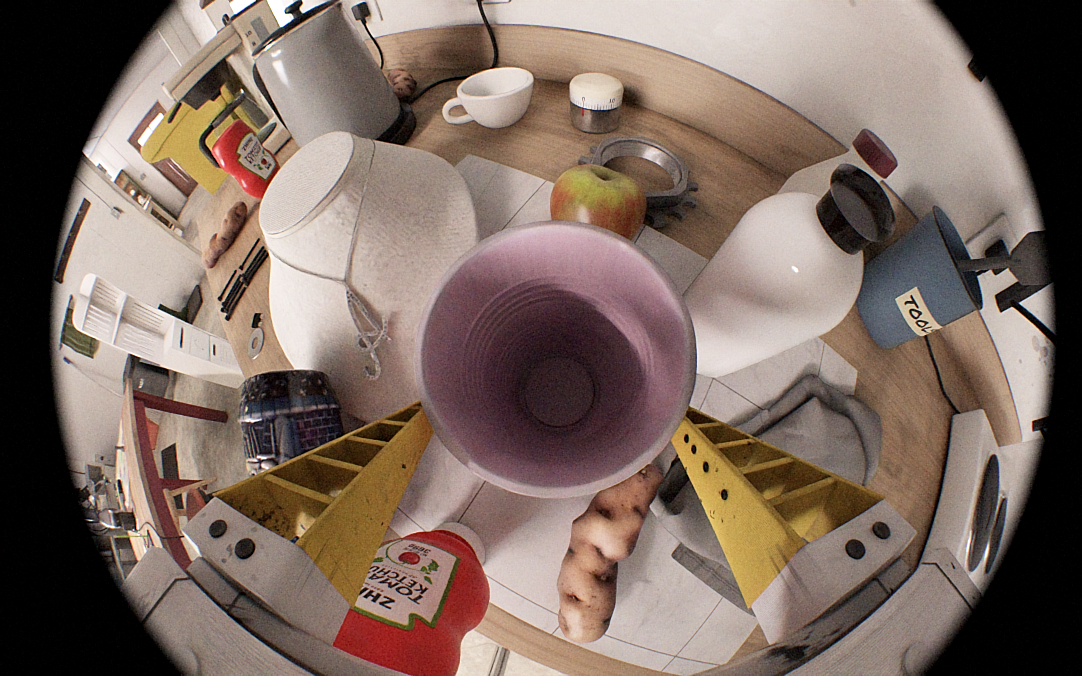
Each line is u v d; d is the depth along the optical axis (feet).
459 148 0.973
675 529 0.468
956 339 0.550
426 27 1.055
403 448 0.227
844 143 0.608
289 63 0.433
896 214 0.582
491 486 0.608
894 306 0.534
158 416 3.204
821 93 0.529
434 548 0.402
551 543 0.562
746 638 0.412
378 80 0.754
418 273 0.644
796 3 0.311
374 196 0.559
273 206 0.469
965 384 0.529
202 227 1.096
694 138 0.969
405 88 1.081
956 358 0.585
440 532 0.508
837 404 0.596
